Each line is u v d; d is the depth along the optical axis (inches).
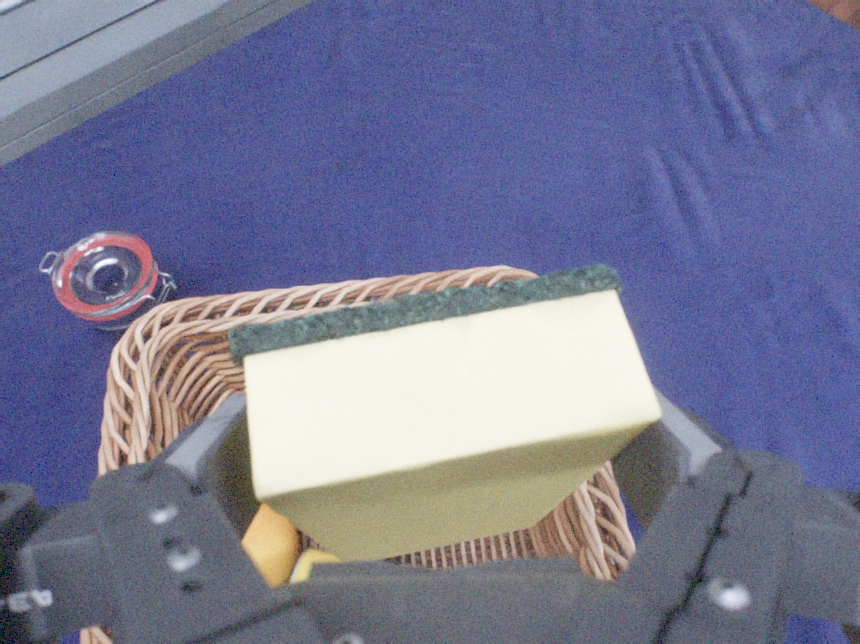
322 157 22.54
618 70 24.78
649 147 22.95
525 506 6.91
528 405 4.18
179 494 3.38
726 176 22.36
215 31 29.35
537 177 22.24
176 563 2.38
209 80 24.26
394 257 20.61
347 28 25.73
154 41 27.56
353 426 4.11
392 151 22.71
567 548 14.21
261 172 22.19
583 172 22.37
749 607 2.06
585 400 4.19
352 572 2.77
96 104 27.68
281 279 20.17
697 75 24.71
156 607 2.15
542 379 4.26
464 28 25.81
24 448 17.54
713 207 21.72
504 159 22.60
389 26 25.81
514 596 2.51
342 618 2.42
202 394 16.43
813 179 22.35
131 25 26.36
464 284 15.59
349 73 24.52
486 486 5.25
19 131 26.10
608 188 22.05
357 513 5.17
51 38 24.48
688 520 2.59
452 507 5.92
